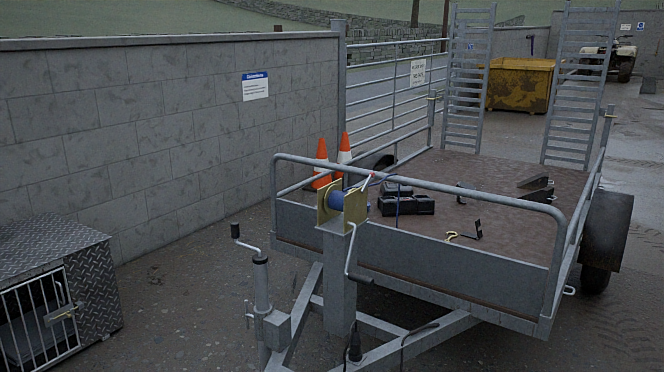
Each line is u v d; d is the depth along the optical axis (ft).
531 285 5.474
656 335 7.644
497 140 20.218
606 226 7.911
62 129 8.218
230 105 11.526
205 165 11.206
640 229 11.566
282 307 8.345
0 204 7.611
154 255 10.173
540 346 7.371
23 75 7.538
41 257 6.552
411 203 8.422
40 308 7.832
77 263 6.831
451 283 6.067
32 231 7.357
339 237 5.056
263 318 5.234
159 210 10.315
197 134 10.817
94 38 8.331
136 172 9.642
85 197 8.813
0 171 7.520
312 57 13.994
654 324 7.923
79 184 8.667
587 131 10.860
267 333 5.249
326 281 5.350
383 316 8.104
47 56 7.787
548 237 7.609
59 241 7.029
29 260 6.469
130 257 9.910
